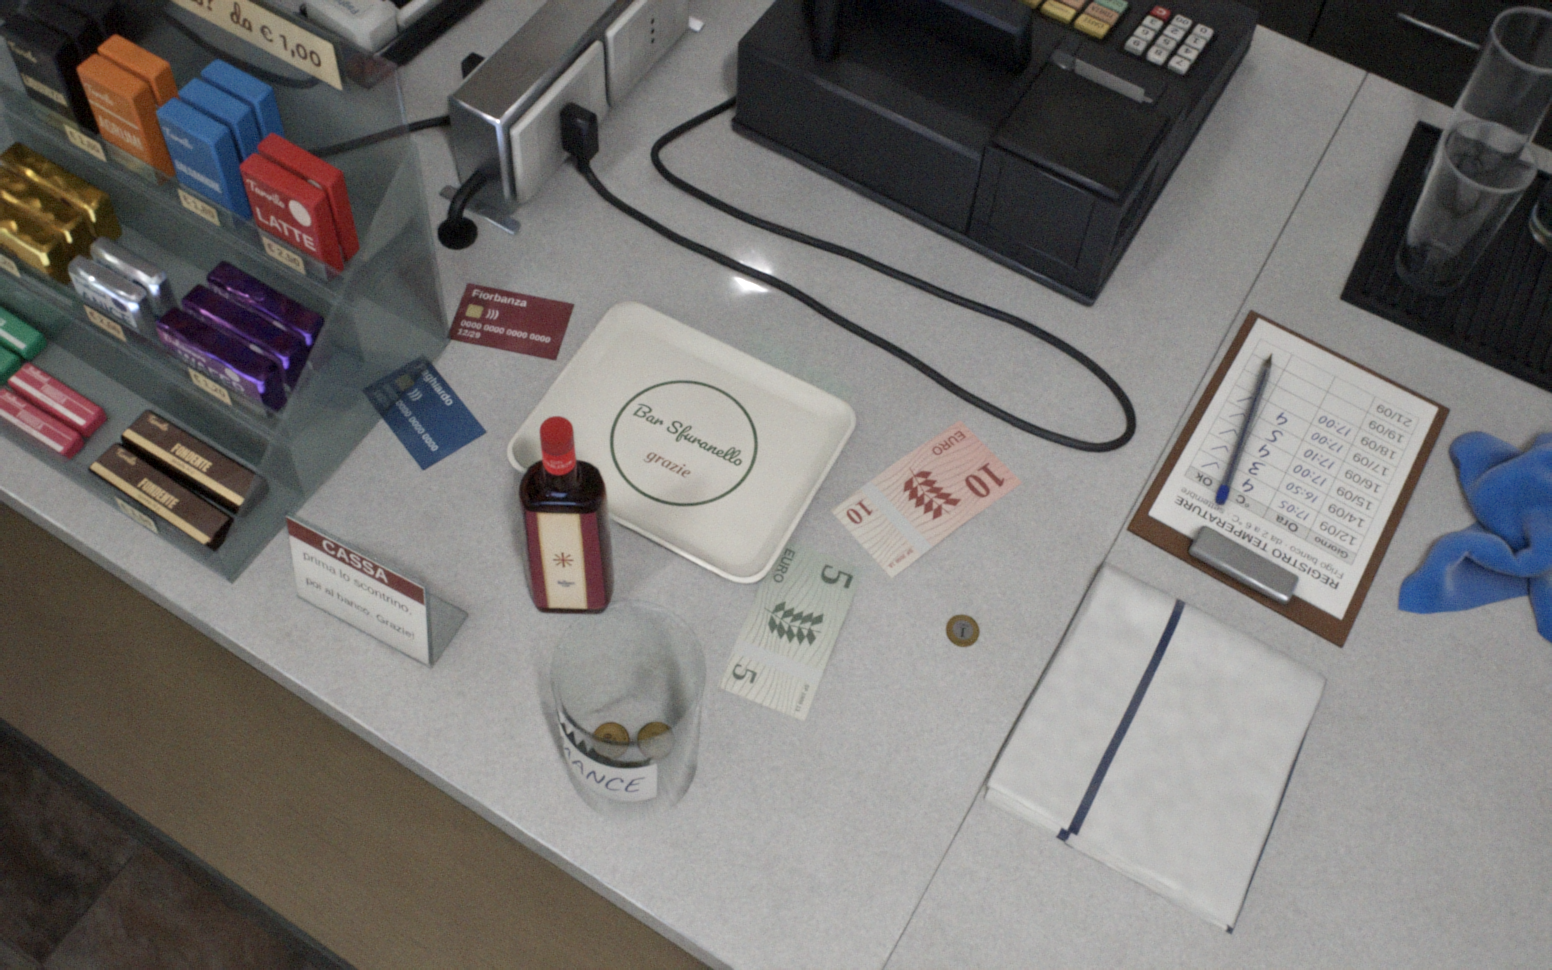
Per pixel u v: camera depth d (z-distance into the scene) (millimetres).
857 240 1273
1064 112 1194
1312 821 1023
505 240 1253
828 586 1097
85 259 1084
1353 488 1162
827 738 1037
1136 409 1196
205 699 1783
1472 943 985
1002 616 1093
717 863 987
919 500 1137
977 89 1235
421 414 1157
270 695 1695
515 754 1019
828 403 1171
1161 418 1193
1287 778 1036
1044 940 972
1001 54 1229
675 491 1129
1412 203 1323
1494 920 994
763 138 1308
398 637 1041
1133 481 1160
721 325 1218
